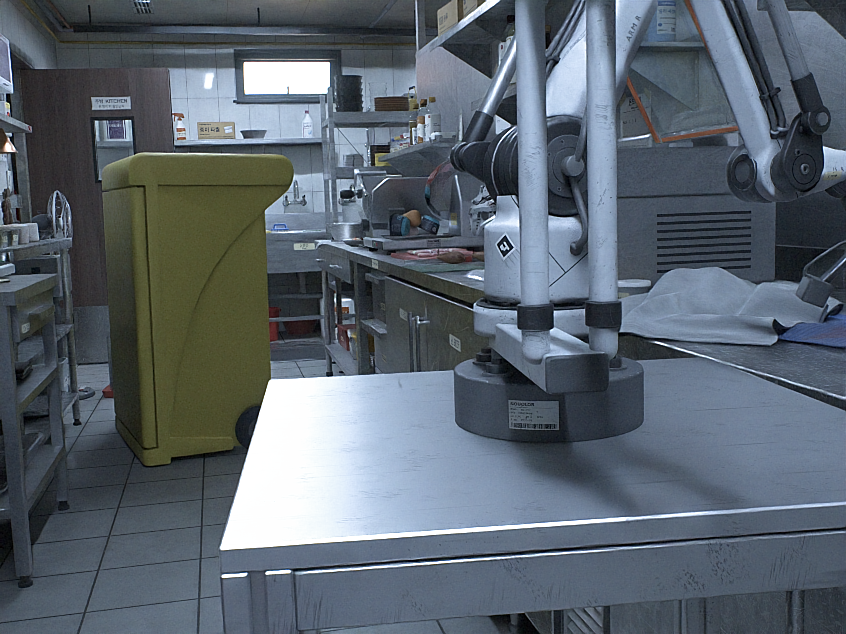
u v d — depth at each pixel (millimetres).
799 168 790
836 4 1679
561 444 692
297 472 642
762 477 596
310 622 517
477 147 770
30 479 2892
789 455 643
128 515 3249
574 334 707
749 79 785
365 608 520
